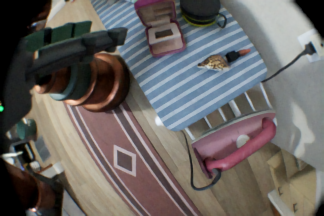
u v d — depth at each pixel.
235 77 0.417
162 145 1.371
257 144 0.310
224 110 1.285
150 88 0.442
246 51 0.387
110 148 1.415
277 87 0.460
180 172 1.394
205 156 0.388
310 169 0.759
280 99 0.480
